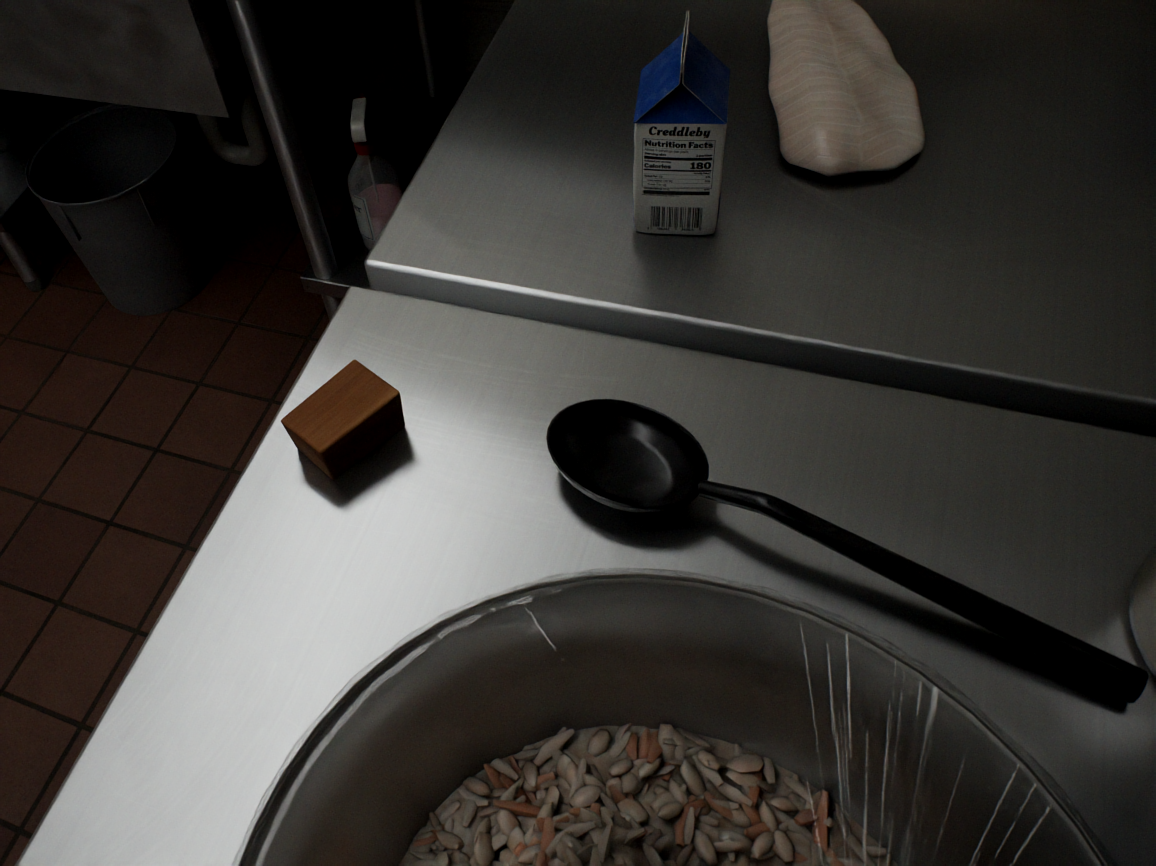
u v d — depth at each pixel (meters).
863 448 0.564
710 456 0.578
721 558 0.537
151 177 1.814
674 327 0.653
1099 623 0.483
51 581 1.683
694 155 0.638
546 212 0.729
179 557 1.670
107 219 1.832
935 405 0.574
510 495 0.584
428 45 1.899
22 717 1.535
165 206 1.880
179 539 1.692
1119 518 0.514
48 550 1.724
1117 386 0.562
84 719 1.516
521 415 0.618
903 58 0.769
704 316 0.643
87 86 1.516
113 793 0.512
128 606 1.627
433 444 0.616
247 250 2.125
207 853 0.486
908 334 0.608
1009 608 0.476
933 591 0.485
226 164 2.326
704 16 0.847
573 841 0.385
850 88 0.721
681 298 0.656
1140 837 0.425
